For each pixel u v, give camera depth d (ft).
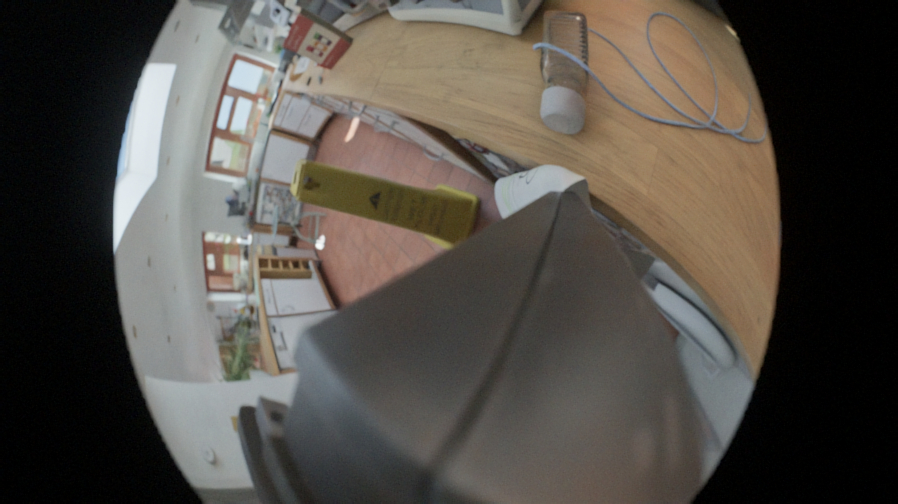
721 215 0.197
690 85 0.228
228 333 8.699
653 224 0.361
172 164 2.382
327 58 1.548
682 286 0.668
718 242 0.206
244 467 0.933
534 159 0.567
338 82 1.485
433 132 1.677
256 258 5.063
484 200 3.856
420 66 0.874
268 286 4.734
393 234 5.167
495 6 0.486
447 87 0.767
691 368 0.992
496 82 0.646
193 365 3.537
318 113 7.225
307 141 8.359
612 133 0.432
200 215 5.600
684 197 0.296
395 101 0.950
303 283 5.887
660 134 0.337
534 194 0.441
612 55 0.405
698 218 0.263
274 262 5.843
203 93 3.448
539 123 0.559
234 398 1.779
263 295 4.365
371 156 6.033
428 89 0.826
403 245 4.942
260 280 4.714
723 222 0.191
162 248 2.052
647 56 0.324
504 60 0.630
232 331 8.779
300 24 1.056
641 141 0.379
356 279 6.029
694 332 0.586
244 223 8.340
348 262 6.350
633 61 0.362
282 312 4.458
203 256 6.382
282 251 6.611
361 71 1.237
